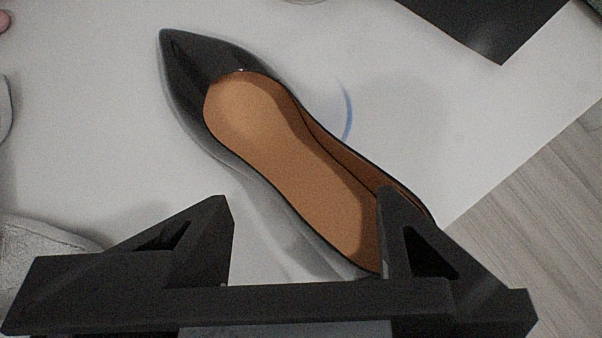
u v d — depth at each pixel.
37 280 0.087
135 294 0.083
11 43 0.323
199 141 0.295
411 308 0.076
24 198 0.295
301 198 0.273
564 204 1.250
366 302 0.078
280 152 0.299
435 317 0.077
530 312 0.098
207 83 0.281
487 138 0.322
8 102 0.299
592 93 0.336
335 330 0.077
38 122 0.309
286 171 0.288
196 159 0.307
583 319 1.170
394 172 0.312
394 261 0.111
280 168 0.291
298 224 0.234
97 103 0.314
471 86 0.333
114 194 0.298
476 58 0.339
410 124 0.322
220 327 0.079
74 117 0.311
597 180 1.273
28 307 0.083
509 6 0.284
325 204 0.267
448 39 0.342
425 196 0.309
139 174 0.303
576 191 1.262
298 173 0.284
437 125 0.323
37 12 0.331
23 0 0.333
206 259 0.111
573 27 0.351
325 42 0.336
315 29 0.339
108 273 0.087
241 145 0.305
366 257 0.249
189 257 0.099
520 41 0.305
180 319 0.079
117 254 0.090
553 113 0.330
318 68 0.330
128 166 0.304
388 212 0.123
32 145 0.304
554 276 1.196
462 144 0.320
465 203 0.309
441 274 0.115
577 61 0.343
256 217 0.299
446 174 0.314
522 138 0.324
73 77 0.319
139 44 0.328
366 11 0.345
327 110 0.322
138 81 0.320
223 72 0.284
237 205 0.301
